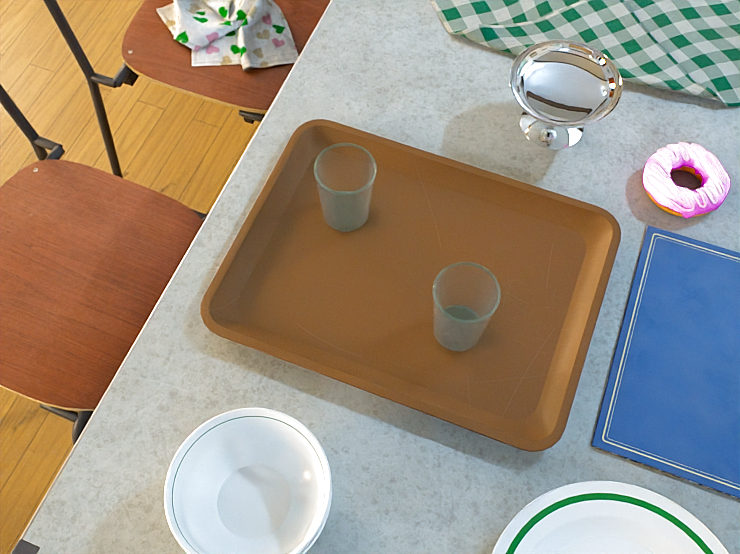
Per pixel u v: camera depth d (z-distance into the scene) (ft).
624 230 3.503
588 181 3.618
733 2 4.119
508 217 3.511
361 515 2.938
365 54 3.945
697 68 3.920
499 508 2.955
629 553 2.852
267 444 2.923
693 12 4.087
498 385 3.158
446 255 3.421
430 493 2.977
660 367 3.197
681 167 3.591
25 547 2.876
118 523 2.917
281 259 3.403
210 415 3.103
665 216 3.538
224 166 6.603
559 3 4.108
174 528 2.653
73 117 6.810
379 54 3.946
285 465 2.909
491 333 3.259
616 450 3.042
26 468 5.460
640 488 2.903
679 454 3.039
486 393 3.142
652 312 3.306
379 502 2.960
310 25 5.328
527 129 3.735
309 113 3.776
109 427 3.078
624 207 3.557
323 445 3.054
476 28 3.945
